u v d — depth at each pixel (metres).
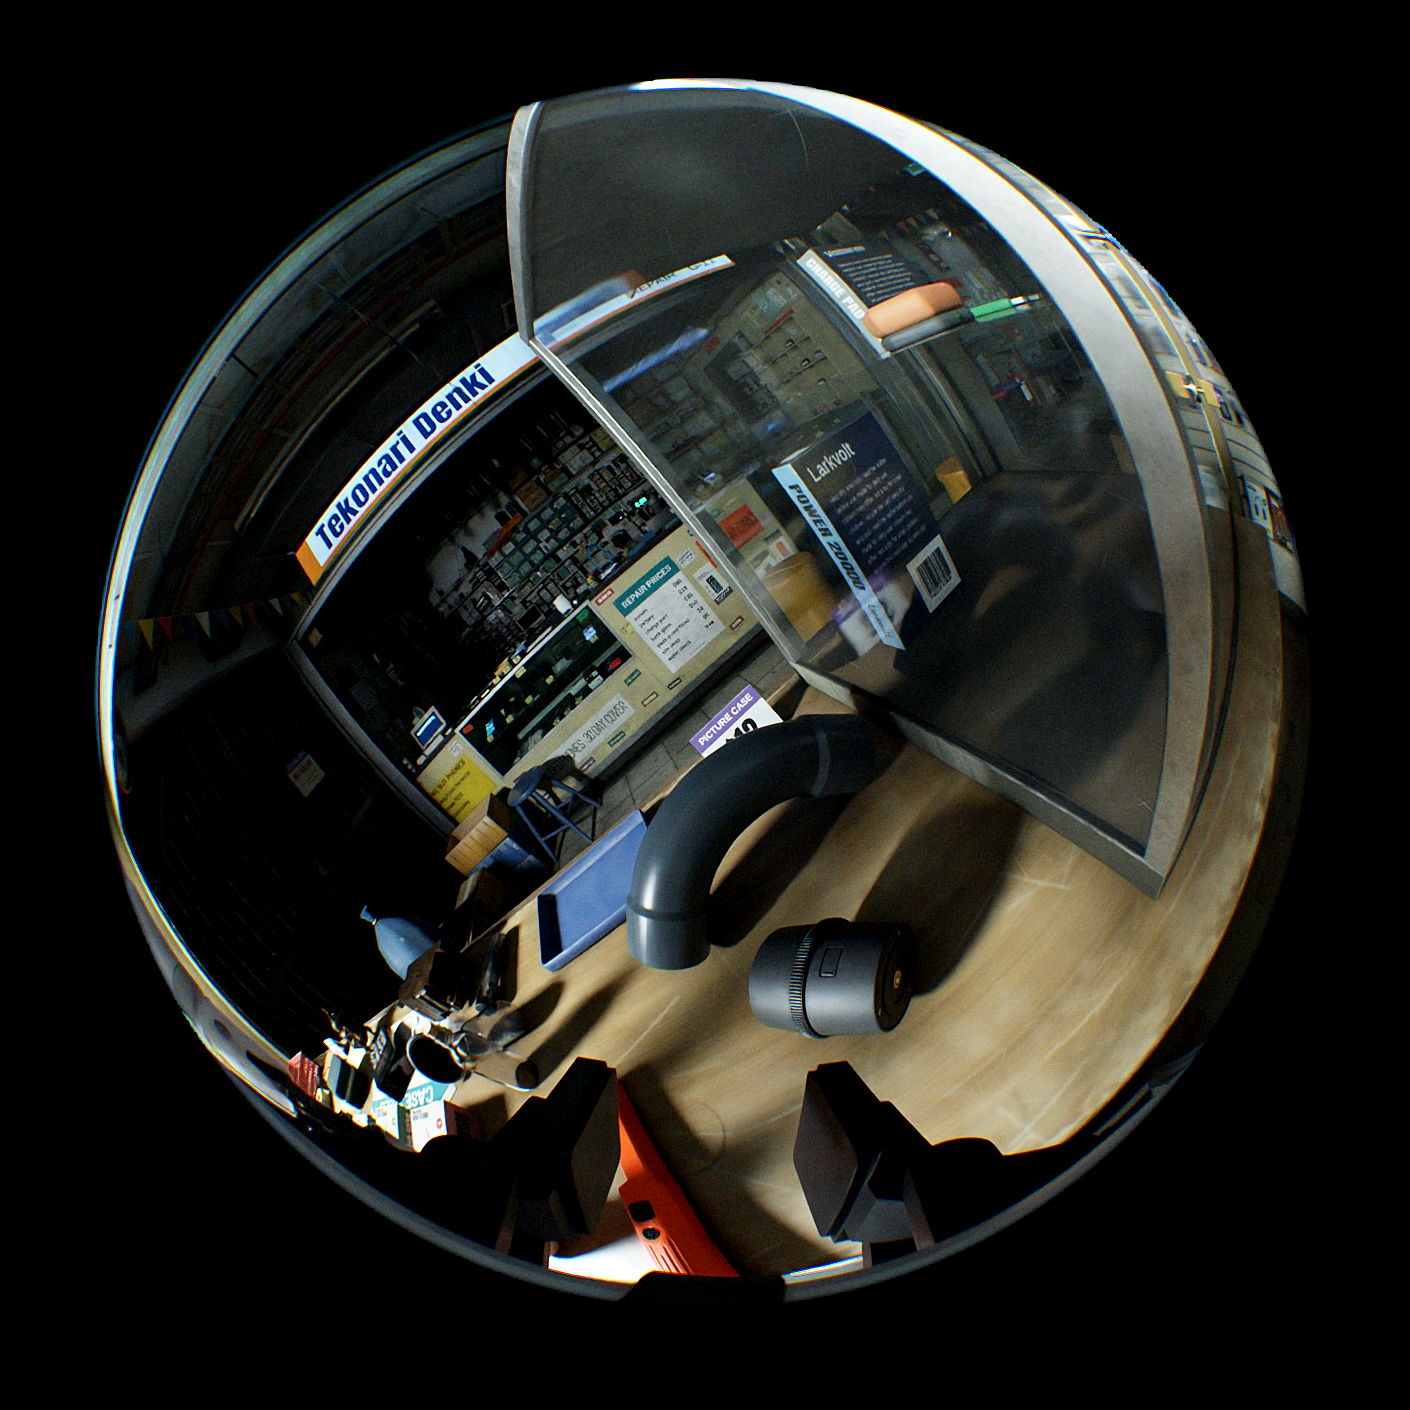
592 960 0.360
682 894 0.269
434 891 2.791
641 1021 0.275
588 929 0.394
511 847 2.445
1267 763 0.057
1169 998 0.057
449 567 5.169
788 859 0.324
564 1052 0.280
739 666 3.027
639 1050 0.252
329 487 1.475
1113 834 0.138
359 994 2.409
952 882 0.222
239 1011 0.358
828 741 0.298
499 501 5.137
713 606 2.892
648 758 2.880
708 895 0.287
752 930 0.292
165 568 0.459
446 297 1.124
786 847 0.335
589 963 0.359
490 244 0.934
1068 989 0.120
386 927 1.313
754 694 0.450
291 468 1.058
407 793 2.559
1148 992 0.075
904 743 0.333
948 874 0.228
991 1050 0.126
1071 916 0.149
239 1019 0.333
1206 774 0.100
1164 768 0.087
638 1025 0.273
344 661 2.754
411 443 1.961
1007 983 0.151
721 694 2.894
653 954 0.269
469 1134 0.202
